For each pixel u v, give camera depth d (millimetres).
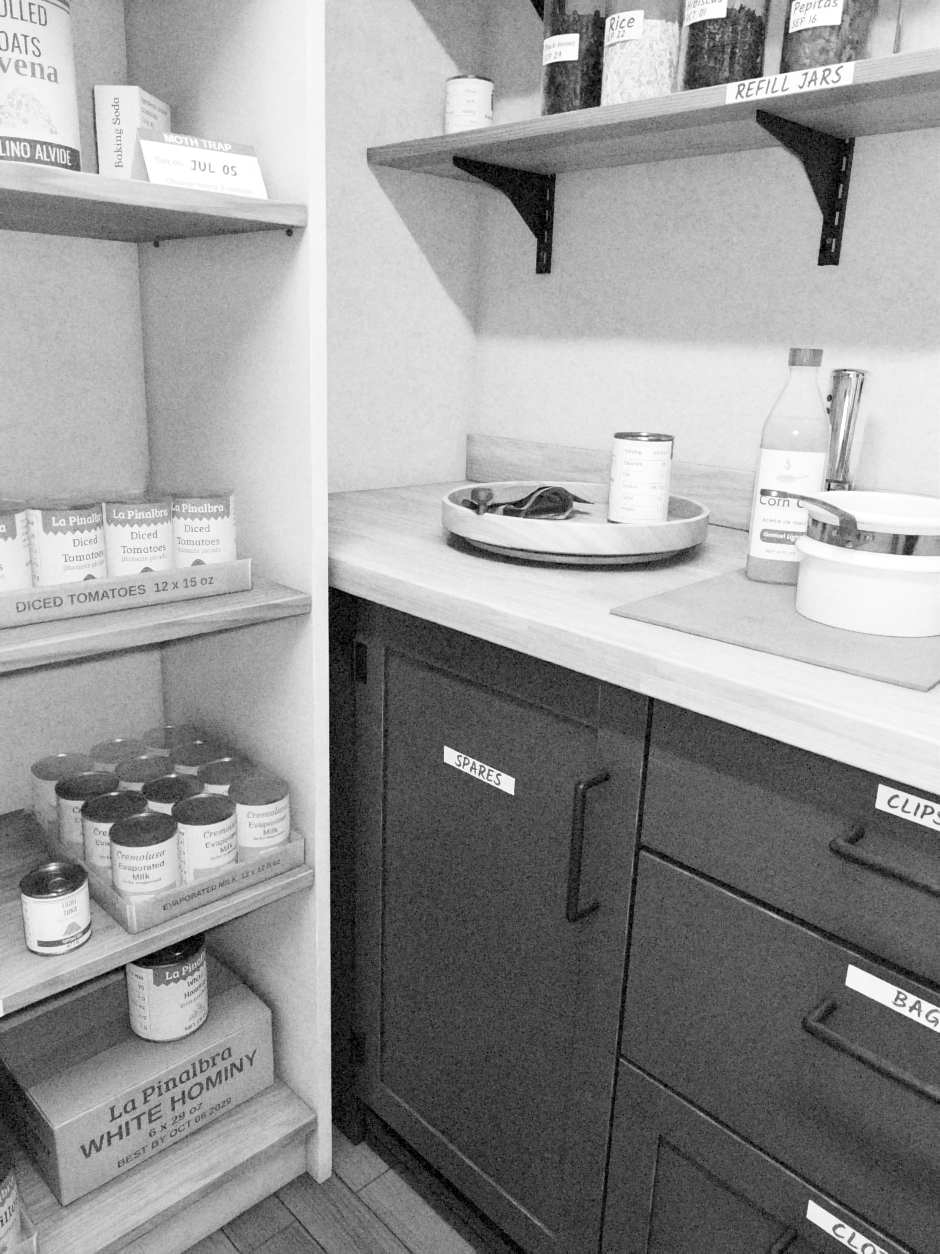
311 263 1023
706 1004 876
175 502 1075
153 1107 1236
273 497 1149
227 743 1339
